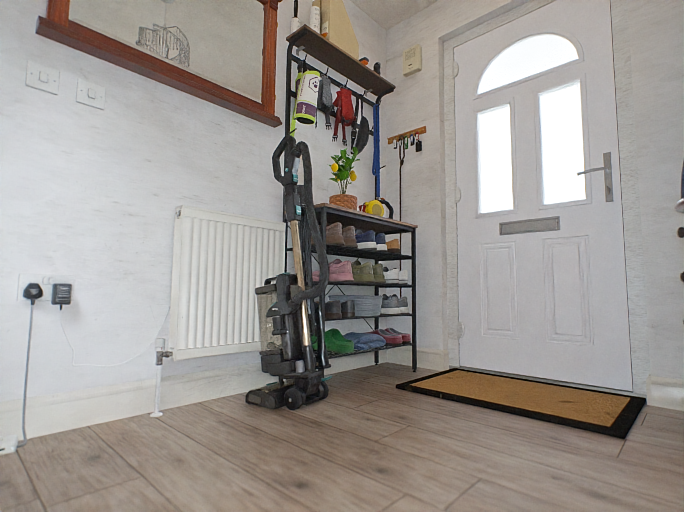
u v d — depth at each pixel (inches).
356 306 76.01
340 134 91.10
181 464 39.36
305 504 32.19
